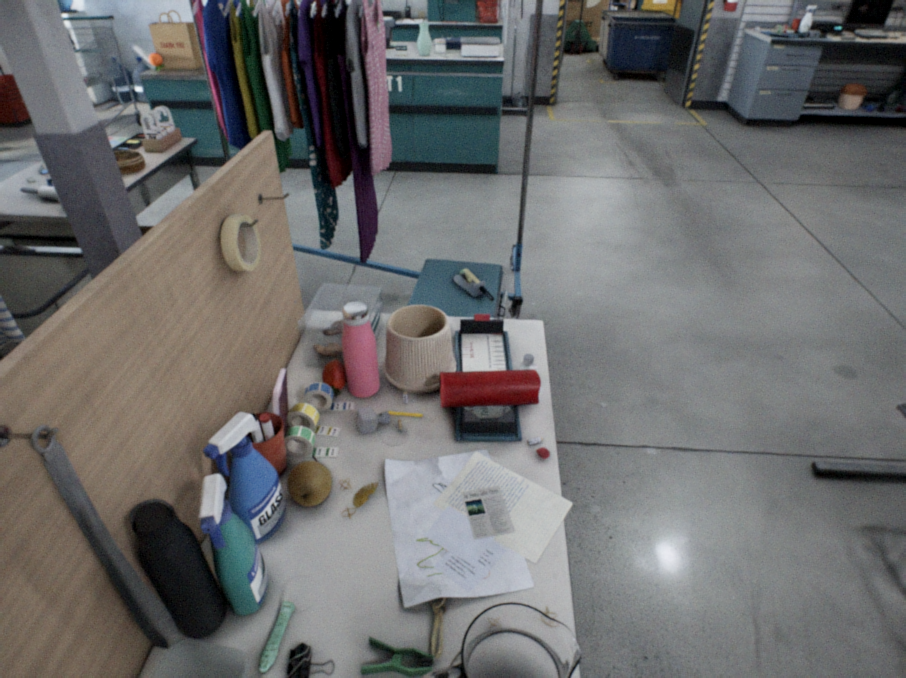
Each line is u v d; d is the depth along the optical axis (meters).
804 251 3.657
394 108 4.450
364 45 2.387
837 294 3.229
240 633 0.830
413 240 3.758
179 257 0.848
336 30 2.402
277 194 1.232
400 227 3.919
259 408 1.187
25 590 0.578
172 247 0.827
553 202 4.283
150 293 0.777
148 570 0.712
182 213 0.850
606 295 3.209
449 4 5.756
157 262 0.791
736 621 1.702
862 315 3.054
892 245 3.736
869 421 2.395
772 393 2.539
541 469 1.085
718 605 1.743
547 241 3.754
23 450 0.569
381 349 1.390
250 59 2.393
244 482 0.870
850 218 4.081
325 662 0.798
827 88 6.255
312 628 0.837
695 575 1.824
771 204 4.277
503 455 1.114
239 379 1.081
